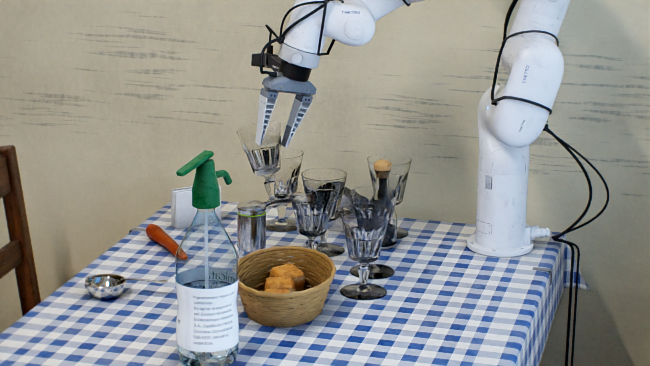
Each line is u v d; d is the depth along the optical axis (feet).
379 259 9.141
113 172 10.730
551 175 9.914
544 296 8.731
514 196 9.158
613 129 9.725
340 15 8.803
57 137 10.768
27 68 10.679
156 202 10.708
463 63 9.859
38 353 7.688
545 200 9.971
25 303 10.210
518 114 8.763
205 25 10.246
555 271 9.229
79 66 10.571
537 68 8.700
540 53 8.692
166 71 10.412
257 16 10.134
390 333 7.999
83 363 7.571
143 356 7.665
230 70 10.289
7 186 9.931
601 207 9.887
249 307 8.084
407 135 10.093
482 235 9.280
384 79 10.027
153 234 9.366
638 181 9.776
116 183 10.748
